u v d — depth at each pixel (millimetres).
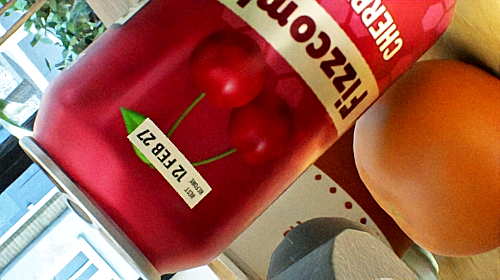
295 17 275
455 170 312
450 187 314
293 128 279
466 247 327
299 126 280
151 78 270
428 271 541
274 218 434
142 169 265
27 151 301
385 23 283
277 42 273
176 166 266
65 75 284
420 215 322
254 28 273
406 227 337
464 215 316
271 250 427
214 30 273
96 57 281
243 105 271
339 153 446
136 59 274
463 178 312
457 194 314
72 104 273
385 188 327
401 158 320
